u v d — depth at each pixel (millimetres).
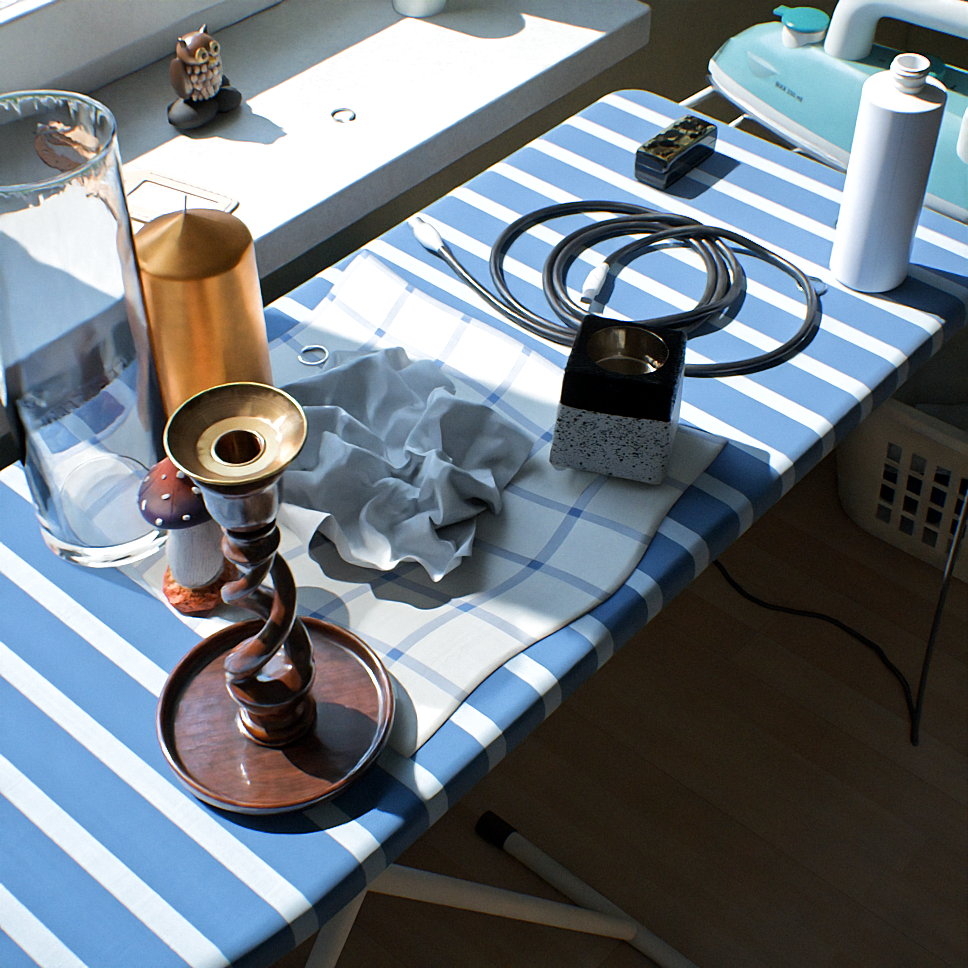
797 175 1175
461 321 1045
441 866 1757
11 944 713
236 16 1402
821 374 1007
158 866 743
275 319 1048
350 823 760
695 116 1185
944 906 1721
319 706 800
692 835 1787
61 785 776
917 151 991
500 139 1519
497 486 927
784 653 1982
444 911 1716
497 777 1845
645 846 1777
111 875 739
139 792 773
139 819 762
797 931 1699
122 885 736
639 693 1936
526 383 999
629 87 1655
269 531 686
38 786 776
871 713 1914
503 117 1333
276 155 1249
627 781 1841
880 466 2024
